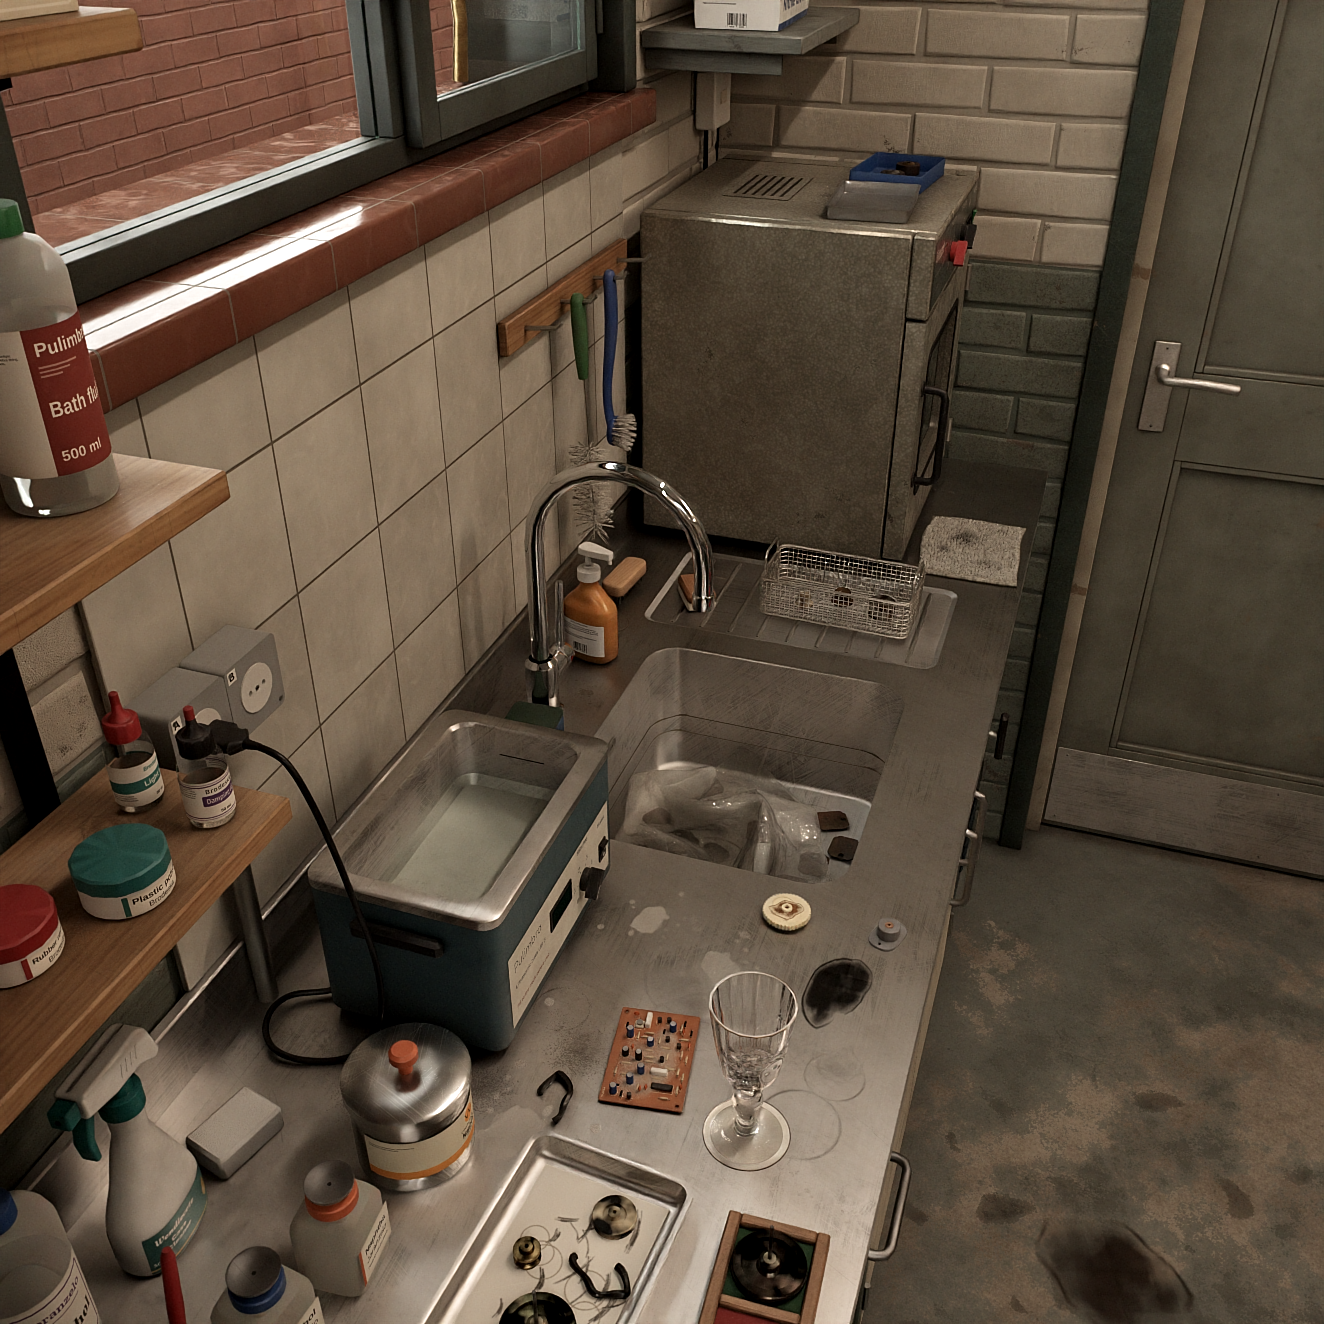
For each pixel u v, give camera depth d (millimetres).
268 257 1085
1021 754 2616
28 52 619
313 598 1243
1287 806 2590
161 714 1004
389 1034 1103
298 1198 1074
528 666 1618
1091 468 2273
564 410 1753
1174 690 2557
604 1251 1030
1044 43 1978
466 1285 1007
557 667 1630
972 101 2052
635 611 1886
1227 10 1952
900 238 1728
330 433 1220
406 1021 1205
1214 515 2356
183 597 1057
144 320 945
